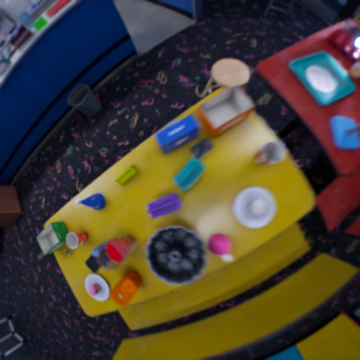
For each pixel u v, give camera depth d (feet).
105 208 2.616
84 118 6.035
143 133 5.070
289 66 1.634
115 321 5.056
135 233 2.404
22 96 4.314
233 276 2.653
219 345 1.619
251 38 3.814
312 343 2.129
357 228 1.350
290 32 3.184
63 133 6.419
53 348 6.397
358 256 2.320
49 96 5.013
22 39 2.889
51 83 4.599
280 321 1.341
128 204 2.472
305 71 1.520
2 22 4.422
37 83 4.269
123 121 5.366
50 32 3.023
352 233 1.395
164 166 2.304
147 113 5.062
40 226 6.644
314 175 3.195
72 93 5.182
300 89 1.594
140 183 2.421
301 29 2.957
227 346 1.522
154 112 4.977
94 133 5.785
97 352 5.299
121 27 3.948
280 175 1.736
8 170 6.840
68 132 6.307
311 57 1.413
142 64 5.264
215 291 2.744
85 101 4.969
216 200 2.027
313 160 3.212
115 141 5.426
